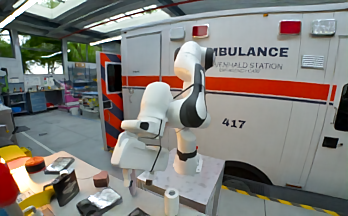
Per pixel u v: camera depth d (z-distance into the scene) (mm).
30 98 4686
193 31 1767
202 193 708
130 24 5448
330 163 1427
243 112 1753
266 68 1547
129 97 2474
